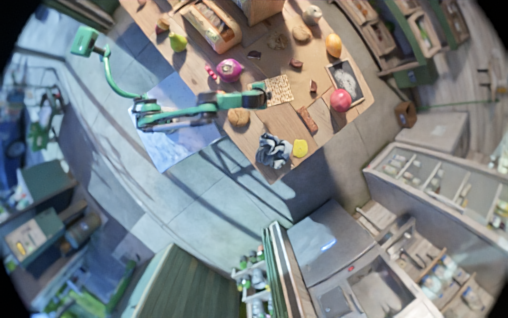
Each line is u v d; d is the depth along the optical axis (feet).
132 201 4.841
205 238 5.532
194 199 4.971
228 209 5.178
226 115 1.772
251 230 5.536
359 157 4.988
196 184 4.811
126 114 3.848
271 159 1.879
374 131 4.724
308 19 1.320
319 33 1.490
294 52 1.576
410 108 4.075
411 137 3.980
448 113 2.787
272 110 1.797
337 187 5.278
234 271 5.983
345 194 5.417
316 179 5.093
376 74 4.048
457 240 1.303
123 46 3.020
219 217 5.256
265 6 1.127
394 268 1.891
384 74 3.698
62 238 2.912
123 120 3.891
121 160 4.298
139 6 1.055
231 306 5.201
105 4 1.657
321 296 2.384
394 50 3.316
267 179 2.063
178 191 4.838
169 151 2.291
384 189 4.138
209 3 1.035
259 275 5.198
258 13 1.210
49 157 3.572
